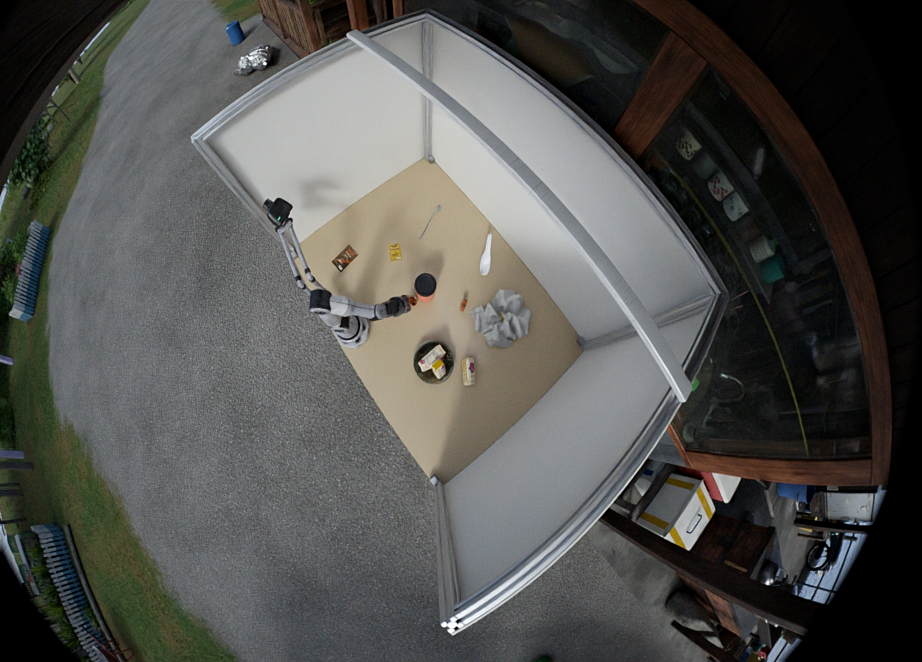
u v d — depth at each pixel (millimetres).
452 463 1038
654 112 499
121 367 1754
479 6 840
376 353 1172
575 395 850
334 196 1252
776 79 196
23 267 1695
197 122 2721
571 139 674
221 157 709
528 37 758
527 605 1302
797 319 677
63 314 1872
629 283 766
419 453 1050
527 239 1161
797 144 203
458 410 1104
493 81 776
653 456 1219
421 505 1586
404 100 1066
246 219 2217
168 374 1779
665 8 309
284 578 1342
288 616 1217
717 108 481
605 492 344
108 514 1209
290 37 3022
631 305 423
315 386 1816
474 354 1173
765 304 1019
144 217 2279
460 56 811
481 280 1270
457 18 3306
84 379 1654
